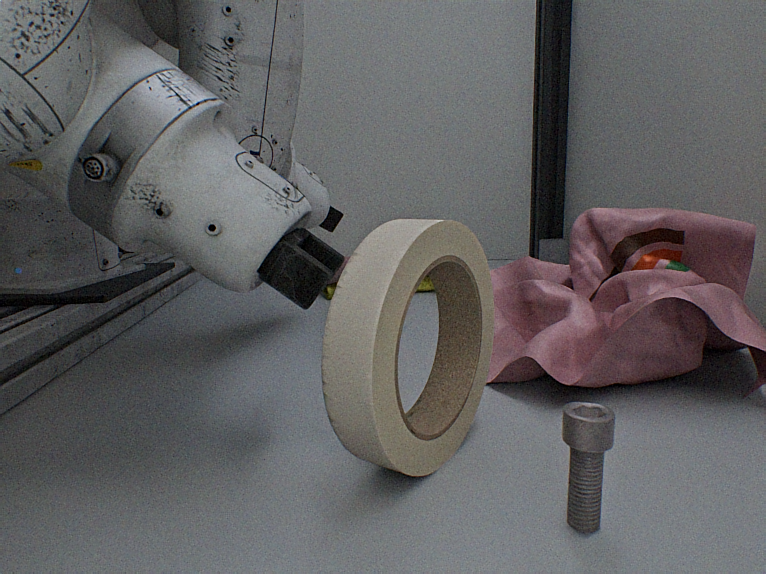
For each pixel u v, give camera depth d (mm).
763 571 181
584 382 304
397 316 208
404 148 837
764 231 435
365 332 199
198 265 215
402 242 214
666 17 556
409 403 323
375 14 799
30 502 230
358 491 233
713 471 242
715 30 484
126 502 228
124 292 462
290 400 331
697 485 232
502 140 846
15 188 452
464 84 826
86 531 210
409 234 218
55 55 174
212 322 522
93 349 433
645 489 229
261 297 630
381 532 205
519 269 453
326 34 799
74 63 182
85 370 393
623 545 195
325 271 226
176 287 646
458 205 860
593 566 185
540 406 315
